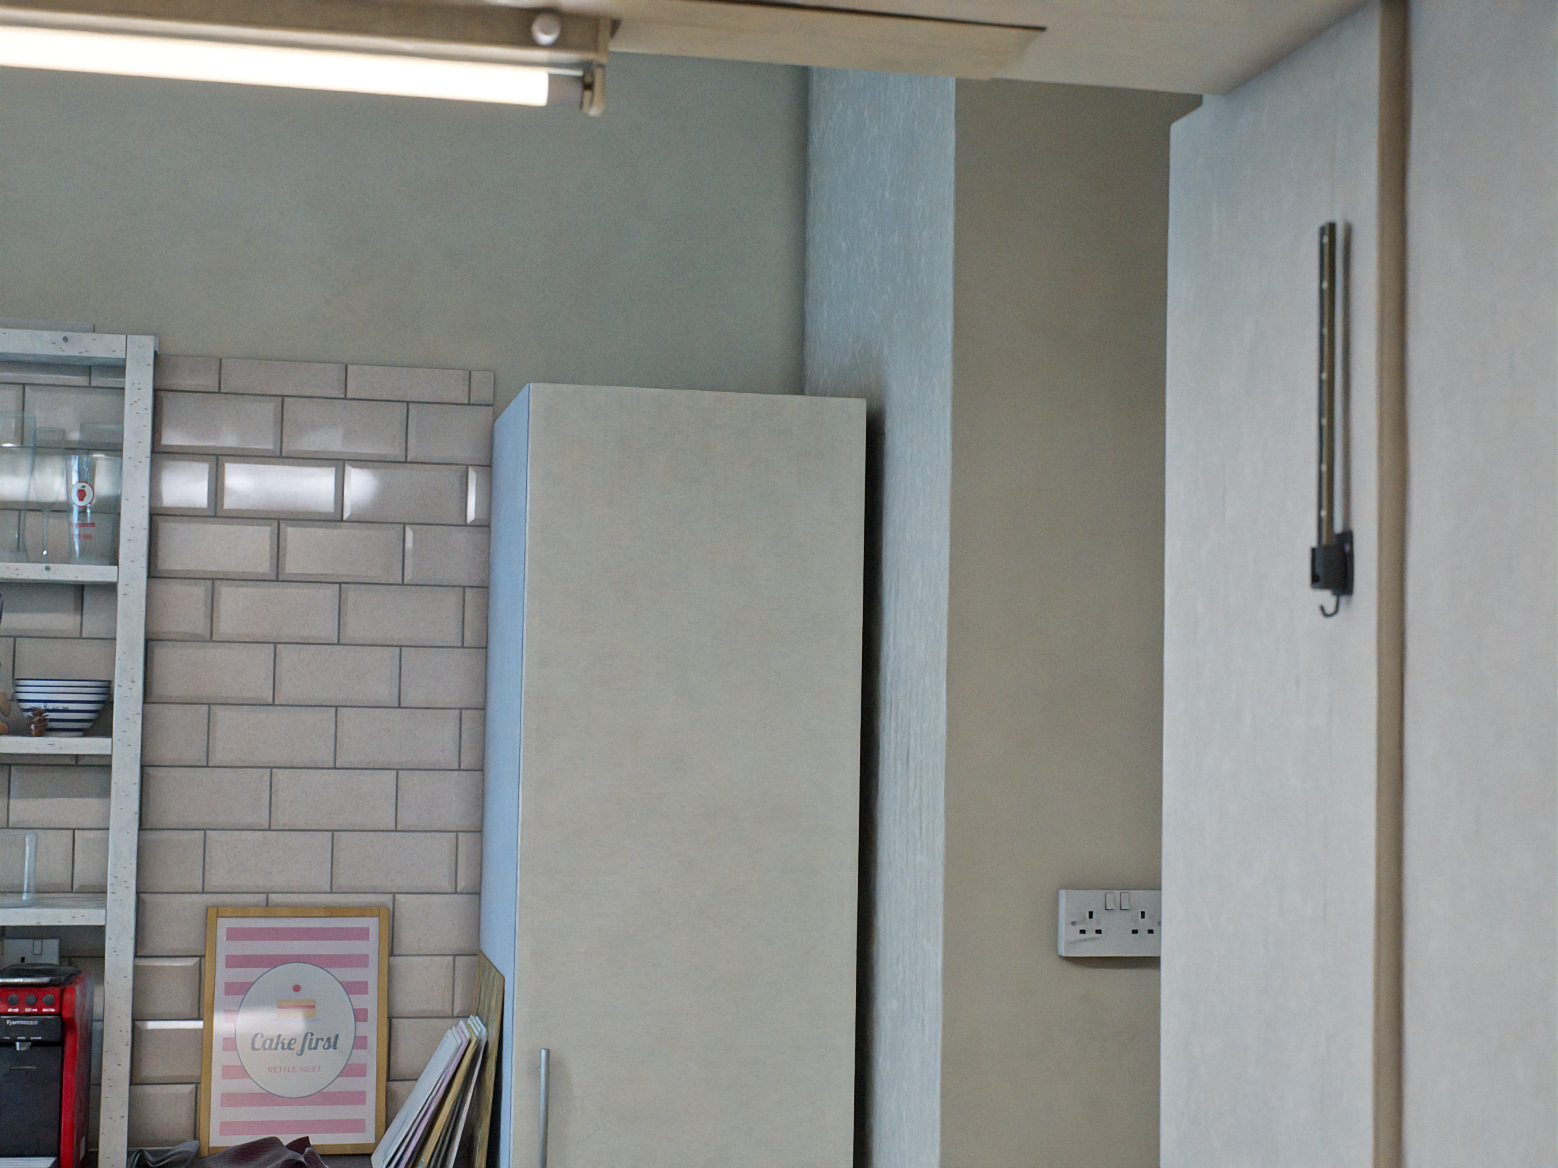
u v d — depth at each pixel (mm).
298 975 3684
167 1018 3670
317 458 3765
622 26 1947
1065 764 3091
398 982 3748
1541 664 1619
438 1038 3757
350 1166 3550
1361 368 1851
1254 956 2018
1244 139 2093
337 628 3757
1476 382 1722
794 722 3352
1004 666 3080
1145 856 3109
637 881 3292
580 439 3304
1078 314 3126
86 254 3705
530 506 3284
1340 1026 1853
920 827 3158
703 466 3341
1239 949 2049
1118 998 3091
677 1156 3285
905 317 3312
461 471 3810
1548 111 1632
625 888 3287
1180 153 2240
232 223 3757
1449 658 1747
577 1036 3263
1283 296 2000
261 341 3758
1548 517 1617
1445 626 1755
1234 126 2116
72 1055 3309
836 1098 3339
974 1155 3038
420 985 3756
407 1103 3592
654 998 3289
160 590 3697
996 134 3113
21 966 3337
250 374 3744
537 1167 3242
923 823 3143
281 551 3743
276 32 1869
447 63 1921
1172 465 2233
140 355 3497
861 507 3389
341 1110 3650
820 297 3836
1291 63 2002
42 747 3439
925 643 3163
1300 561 1952
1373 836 1810
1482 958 1686
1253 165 2072
